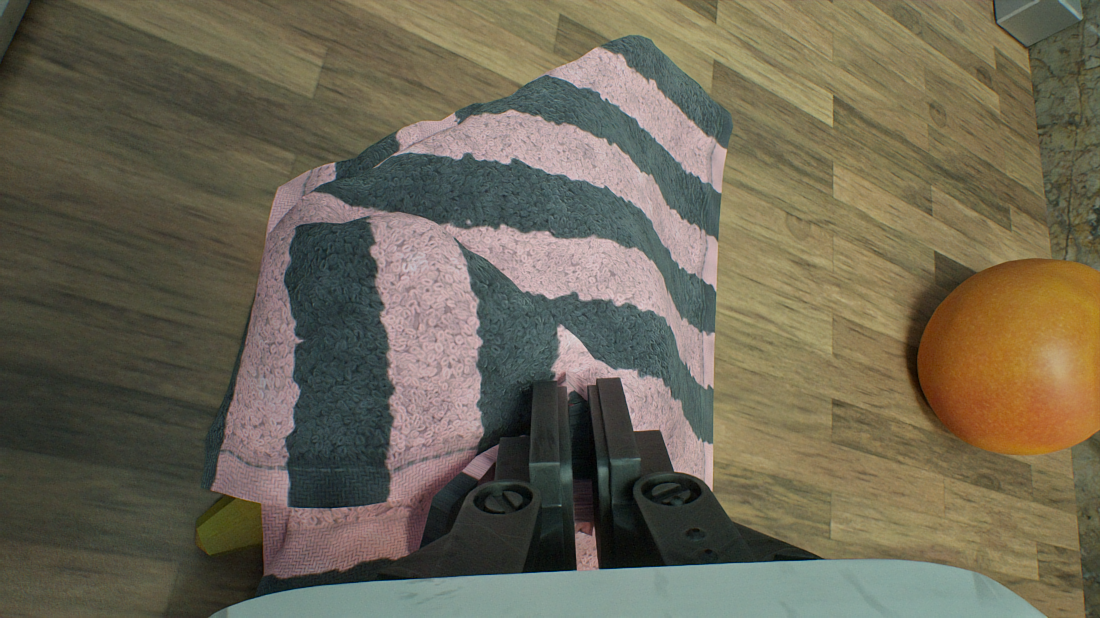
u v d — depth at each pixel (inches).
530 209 8.01
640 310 8.03
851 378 12.24
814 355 11.90
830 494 11.36
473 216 7.79
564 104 8.89
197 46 7.98
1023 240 16.39
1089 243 16.24
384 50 9.16
